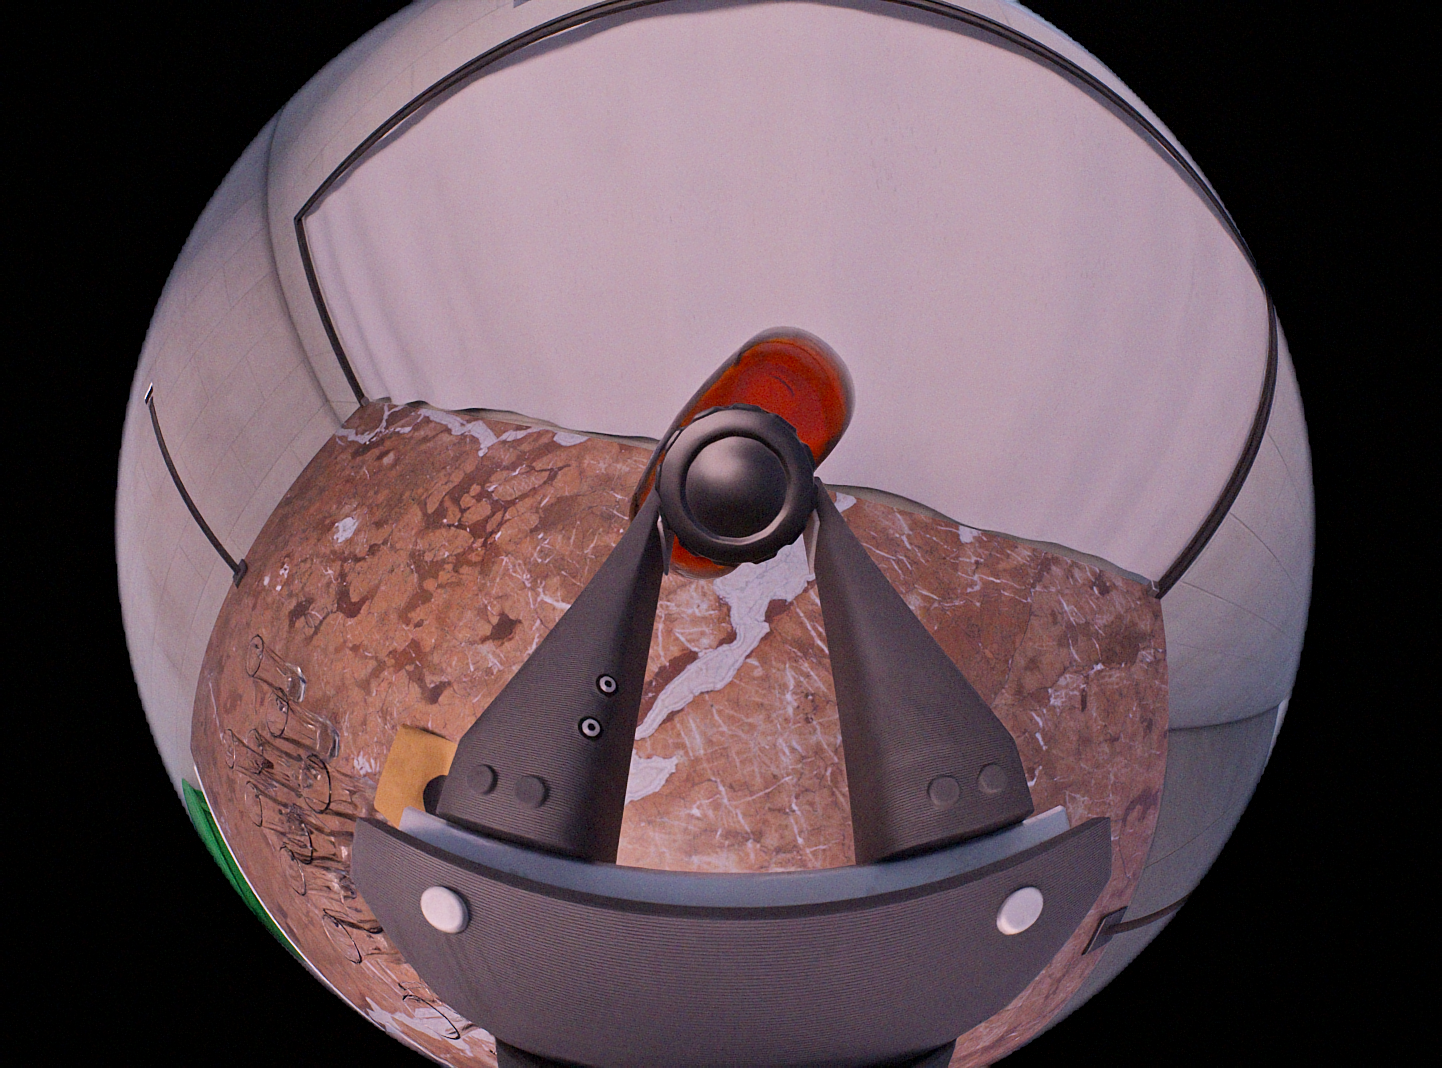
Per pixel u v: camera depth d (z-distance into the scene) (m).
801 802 0.329
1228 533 0.319
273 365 0.762
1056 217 0.206
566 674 0.060
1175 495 0.312
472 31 0.163
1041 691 0.358
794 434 0.082
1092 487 0.390
